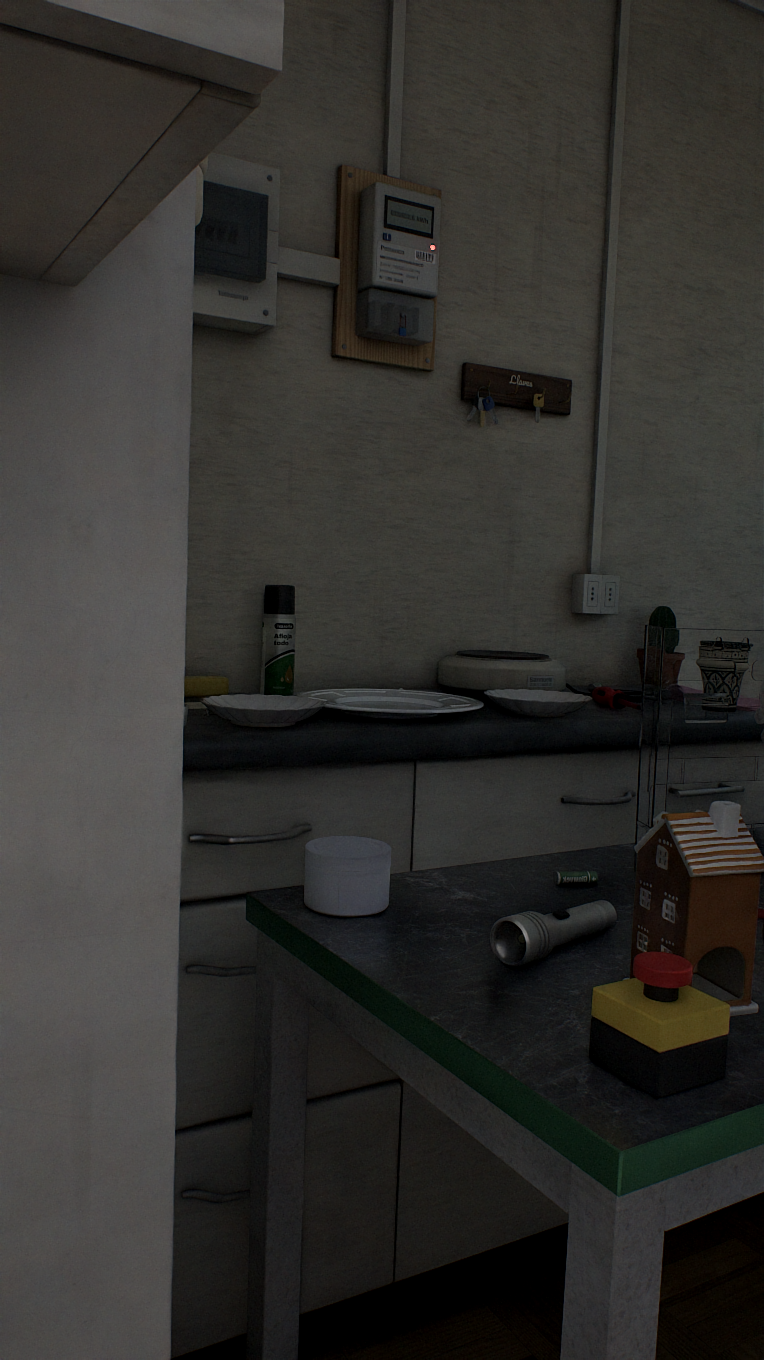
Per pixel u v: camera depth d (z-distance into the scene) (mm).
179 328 530
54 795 521
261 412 1634
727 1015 715
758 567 2220
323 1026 1319
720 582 2168
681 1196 669
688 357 2065
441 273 1770
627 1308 653
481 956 944
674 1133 646
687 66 1993
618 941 999
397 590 1787
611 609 1984
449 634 1848
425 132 1729
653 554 2069
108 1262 559
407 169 1719
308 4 1608
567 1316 681
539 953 916
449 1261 1457
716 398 2113
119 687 532
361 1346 1462
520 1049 755
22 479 499
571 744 1438
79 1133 544
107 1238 558
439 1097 810
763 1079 722
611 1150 630
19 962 521
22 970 522
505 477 1875
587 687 1908
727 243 2088
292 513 1677
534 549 1922
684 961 727
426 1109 1412
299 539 1687
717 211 2066
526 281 1857
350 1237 1371
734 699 1642
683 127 2003
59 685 517
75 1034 538
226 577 1632
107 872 539
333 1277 1363
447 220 1766
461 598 1853
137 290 518
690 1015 697
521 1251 1616
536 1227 1532
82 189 373
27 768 514
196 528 1600
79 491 513
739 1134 678
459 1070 769
